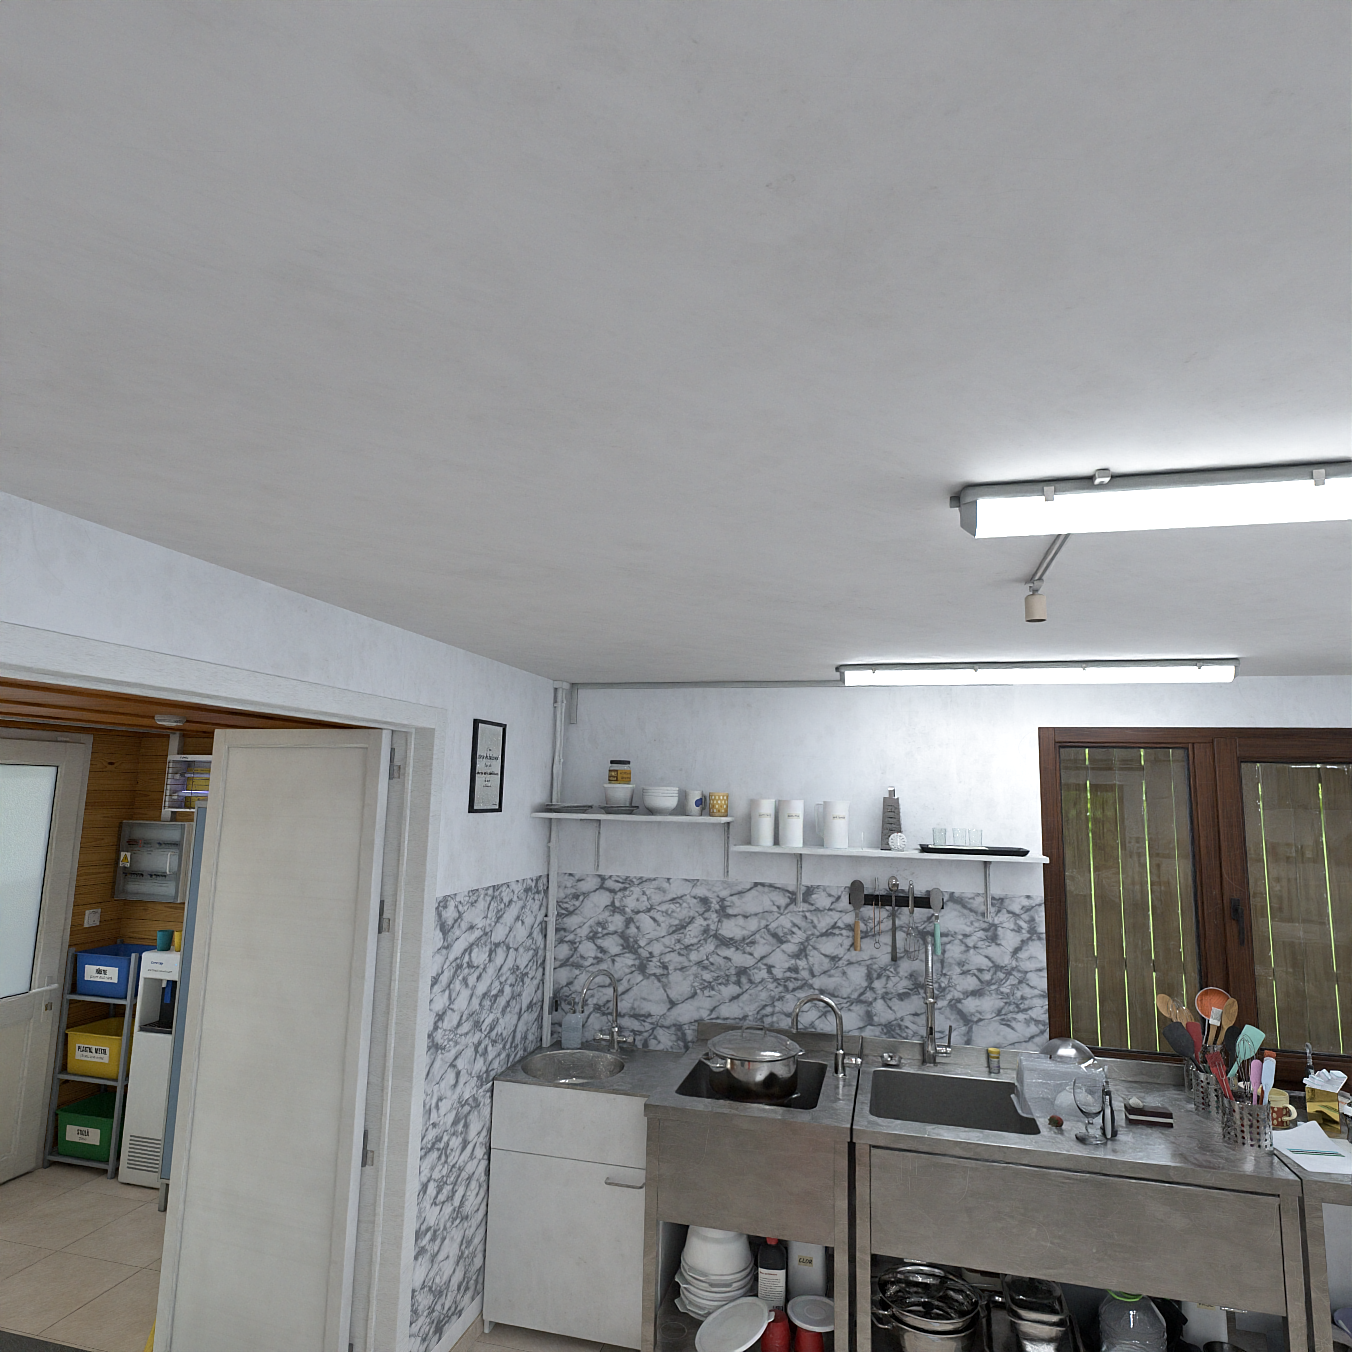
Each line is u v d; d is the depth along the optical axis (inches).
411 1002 99.86
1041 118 22.69
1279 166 24.19
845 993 125.98
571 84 21.94
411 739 104.22
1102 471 46.32
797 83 21.75
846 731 131.40
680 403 39.73
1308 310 31.16
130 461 48.50
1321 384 36.57
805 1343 97.48
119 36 20.83
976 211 26.32
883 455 45.21
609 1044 130.70
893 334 33.41
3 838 153.23
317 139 24.01
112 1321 114.26
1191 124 22.77
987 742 126.07
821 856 129.69
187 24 20.46
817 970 127.42
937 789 126.89
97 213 27.35
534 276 30.17
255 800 109.13
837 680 132.57
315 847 104.98
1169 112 22.39
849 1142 102.10
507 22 20.21
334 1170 97.77
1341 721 115.22
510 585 75.85
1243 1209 86.38
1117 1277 88.24
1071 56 20.78
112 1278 124.12
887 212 26.46
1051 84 21.60
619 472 48.47
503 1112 116.49
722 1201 98.94
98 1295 119.95
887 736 129.77
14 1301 118.13
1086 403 38.80
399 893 101.70
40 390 39.90
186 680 67.72
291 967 103.68
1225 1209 86.76
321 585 77.49
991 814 124.53
